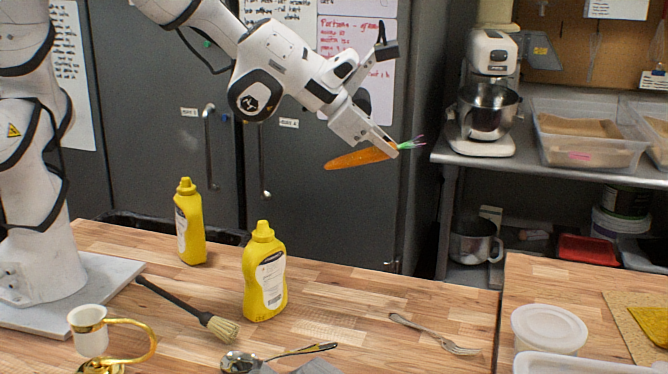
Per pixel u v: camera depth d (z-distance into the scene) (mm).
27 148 996
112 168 2520
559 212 2994
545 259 1303
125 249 1354
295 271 1279
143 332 1068
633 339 1031
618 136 2292
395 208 2181
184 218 1252
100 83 2381
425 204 2796
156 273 1259
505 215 3087
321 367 986
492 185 3051
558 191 2957
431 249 3238
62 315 1084
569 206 2967
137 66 2300
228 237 1642
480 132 2187
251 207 2372
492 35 2110
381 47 1005
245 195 2438
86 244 1372
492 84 2304
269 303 1102
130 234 1424
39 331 1044
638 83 2644
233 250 1360
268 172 2290
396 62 1985
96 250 1347
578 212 2964
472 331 1088
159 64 2266
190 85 2260
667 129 2470
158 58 2258
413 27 1989
